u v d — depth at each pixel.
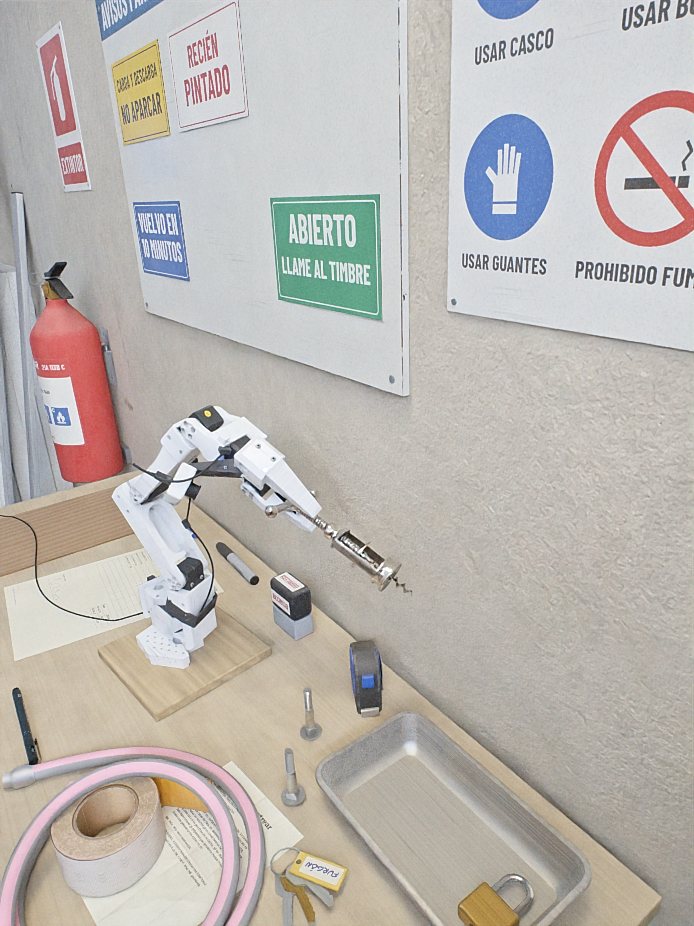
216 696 0.796
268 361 0.907
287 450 0.931
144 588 0.870
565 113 0.450
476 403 0.597
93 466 1.546
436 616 0.738
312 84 0.653
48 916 0.559
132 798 0.617
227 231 0.883
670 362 0.438
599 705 0.571
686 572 0.469
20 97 1.607
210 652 0.851
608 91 0.421
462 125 0.524
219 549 1.102
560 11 0.433
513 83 0.476
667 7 0.381
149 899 0.569
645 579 0.499
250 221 0.825
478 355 0.579
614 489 0.500
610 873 0.574
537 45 0.453
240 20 0.726
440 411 0.641
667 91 0.393
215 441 0.661
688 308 0.416
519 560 0.605
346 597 0.903
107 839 0.570
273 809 0.647
